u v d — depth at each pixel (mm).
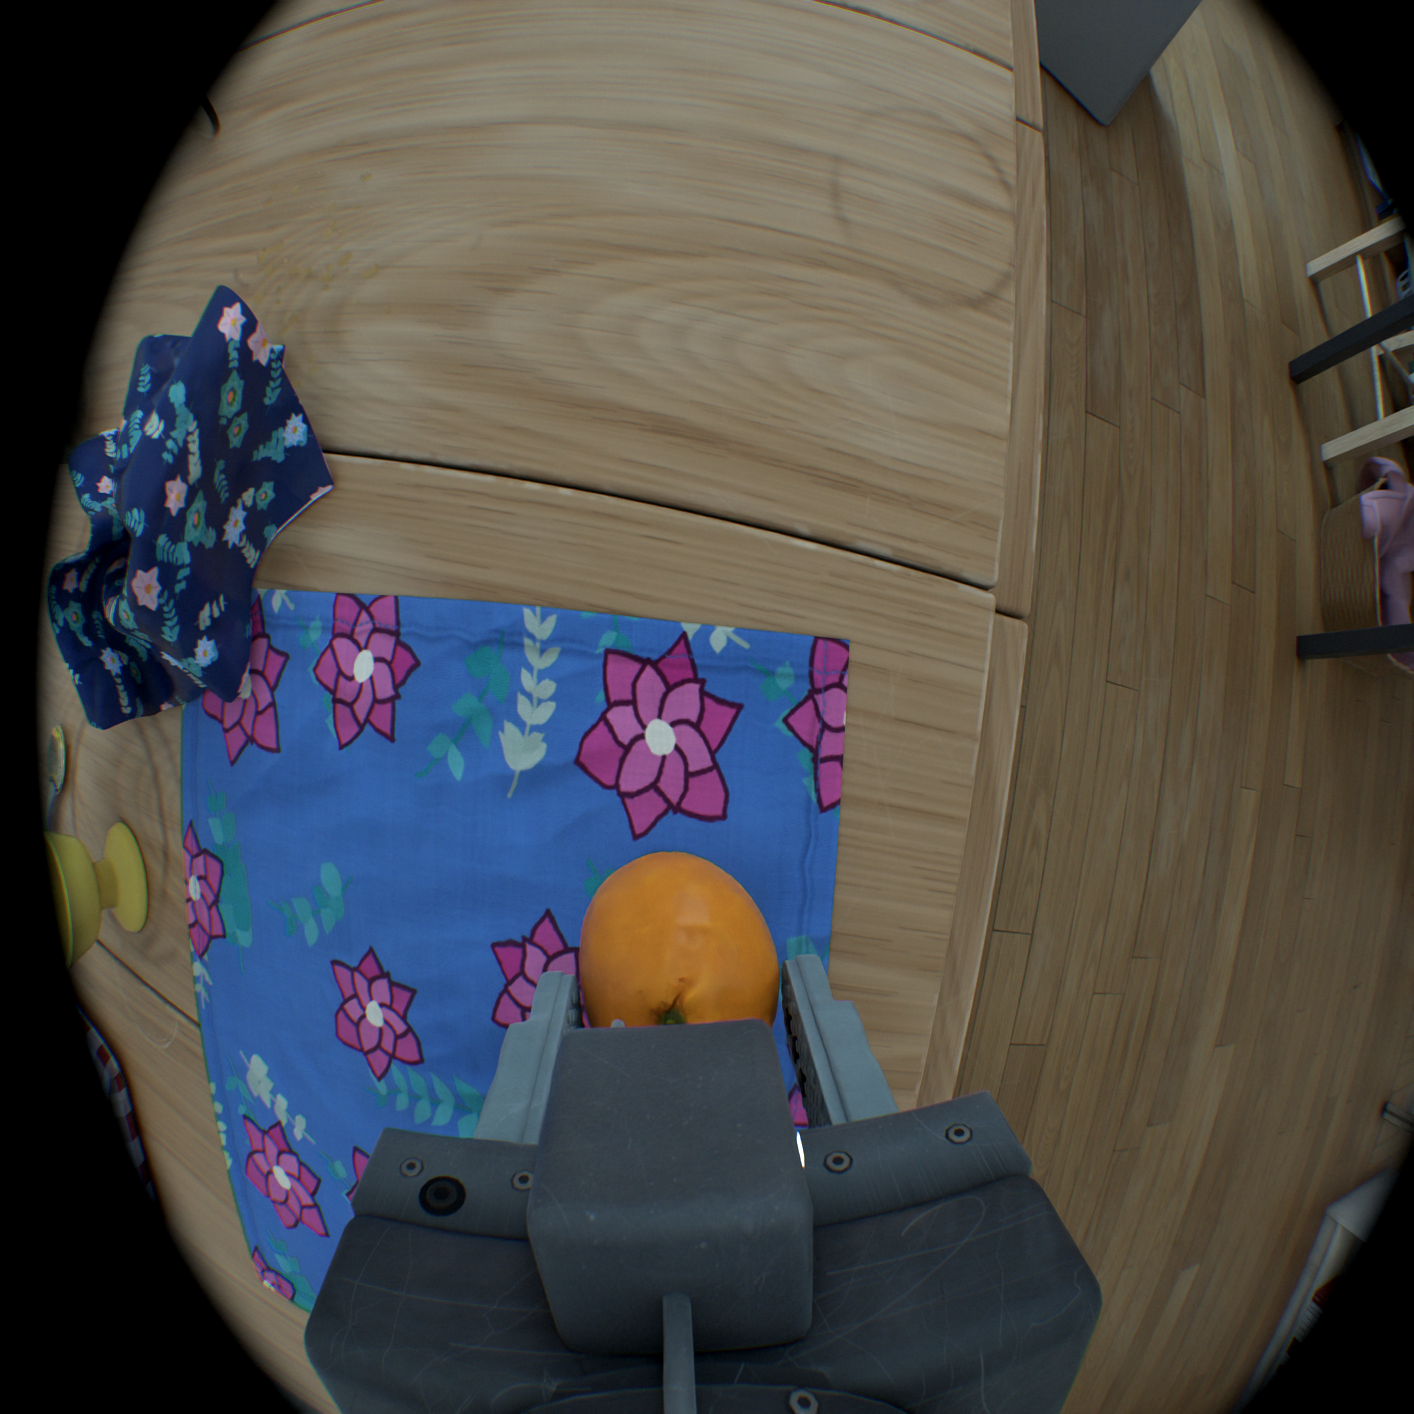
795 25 216
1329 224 1128
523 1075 132
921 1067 218
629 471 210
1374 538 888
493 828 204
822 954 214
